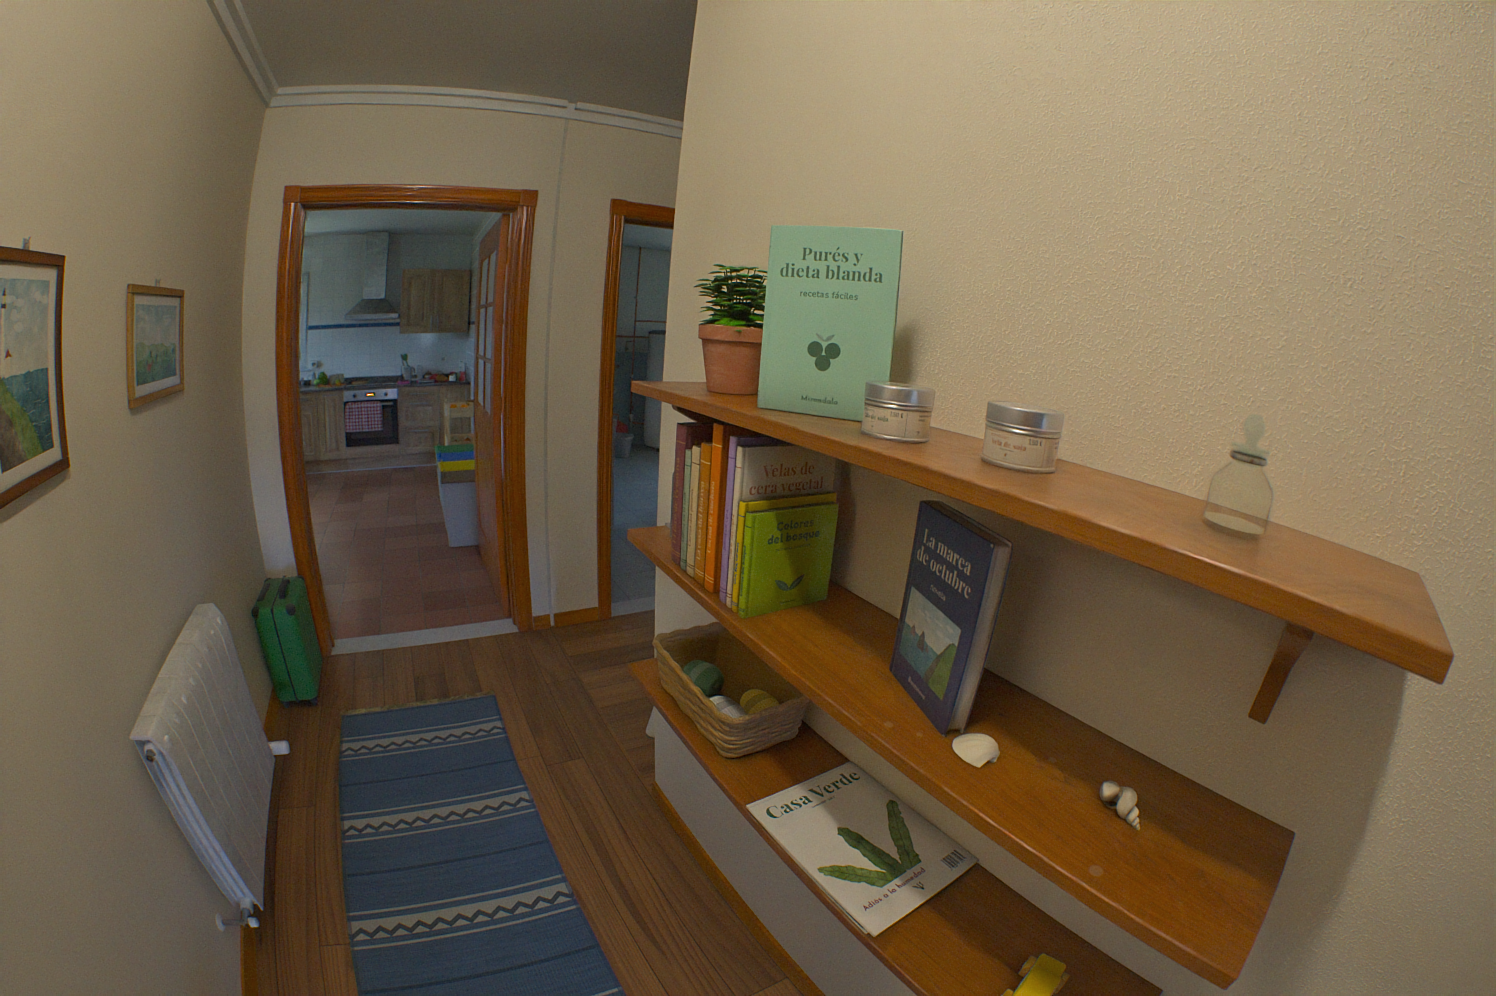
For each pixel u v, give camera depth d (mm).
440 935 1045
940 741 529
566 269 2414
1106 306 510
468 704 2071
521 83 1898
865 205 791
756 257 1041
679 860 1485
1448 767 176
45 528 448
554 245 2362
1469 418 195
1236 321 392
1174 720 455
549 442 2580
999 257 615
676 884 1392
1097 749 498
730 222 1109
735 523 770
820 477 831
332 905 1008
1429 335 223
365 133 1749
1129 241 474
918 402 571
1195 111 374
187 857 662
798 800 793
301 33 1099
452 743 1825
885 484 812
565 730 2031
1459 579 204
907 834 721
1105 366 520
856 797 802
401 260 5334
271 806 1253
